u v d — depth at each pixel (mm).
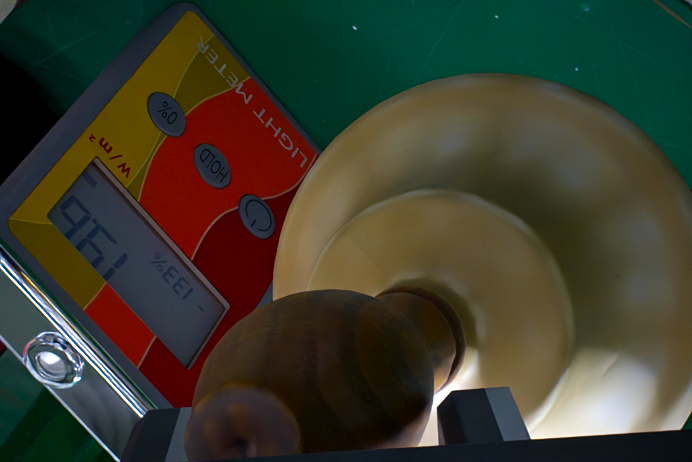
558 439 169
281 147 516
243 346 207
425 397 225
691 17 471
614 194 327
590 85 491
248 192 497
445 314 274
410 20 498
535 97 338
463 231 293
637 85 487
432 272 290
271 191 504
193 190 481
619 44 482
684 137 490
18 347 436
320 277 301
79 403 440
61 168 449
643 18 476
